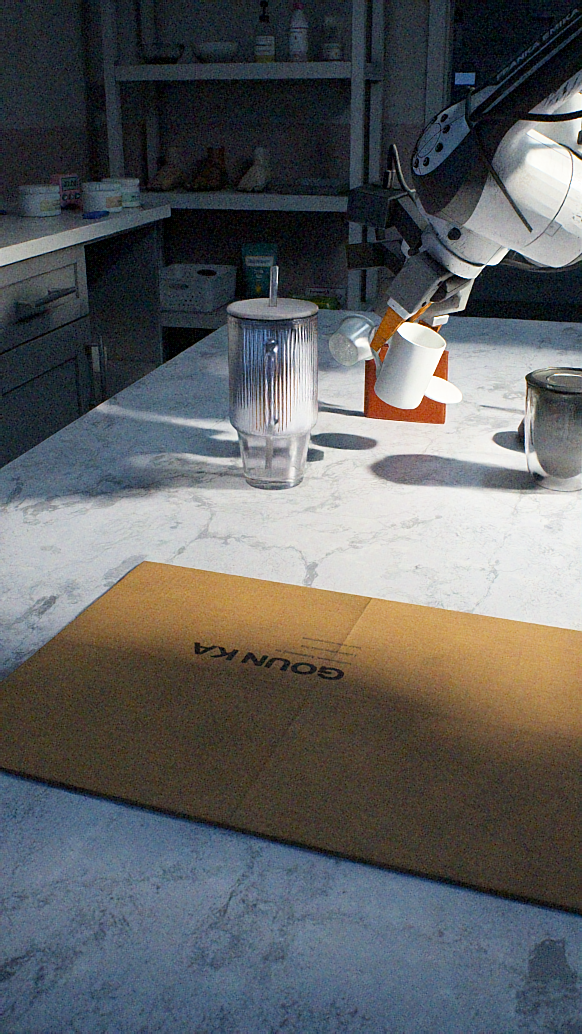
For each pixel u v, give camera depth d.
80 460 1.143
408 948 0.481
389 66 3.123
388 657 0.729
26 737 0.637
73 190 2.347
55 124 2.994
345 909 0.506
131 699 0.678
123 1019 0.443
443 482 1.075
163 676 0.706
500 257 0.970
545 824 0.559
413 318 1.075
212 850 0.546
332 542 0.930
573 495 1.039
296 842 0.548
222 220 3.442
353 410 1.324
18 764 0.611
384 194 0.987
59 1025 0.439
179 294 3.228
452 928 0.493
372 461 1.137
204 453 1.164
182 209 3.462
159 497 1.036
